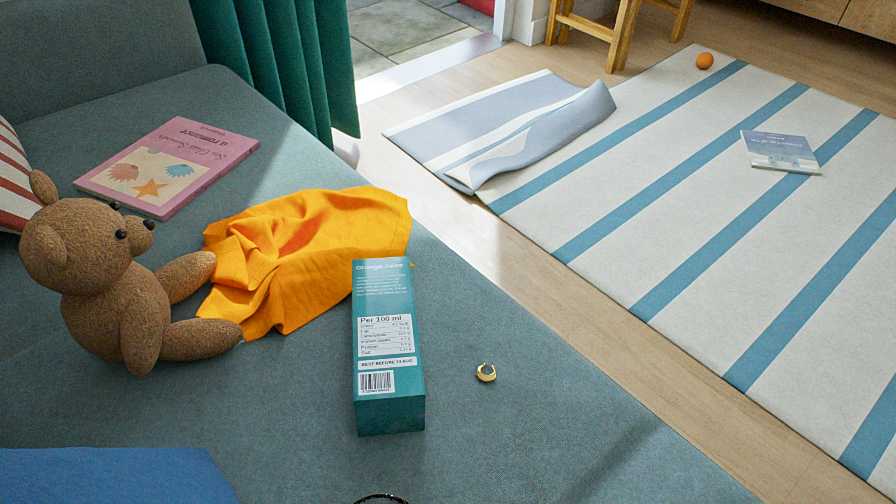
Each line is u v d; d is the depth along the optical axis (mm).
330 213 870
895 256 1458
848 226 1537
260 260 756
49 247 492
